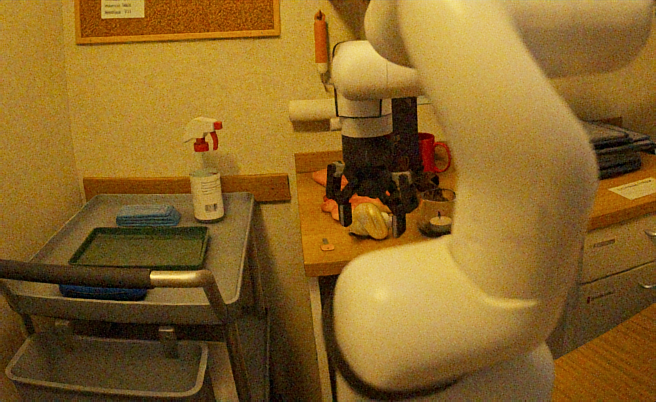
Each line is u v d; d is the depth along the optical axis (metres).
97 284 0.497
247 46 1.181
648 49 1.263
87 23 1.091
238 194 1.137
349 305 0.259
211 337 1.019
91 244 0.820
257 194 1.168
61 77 1.060
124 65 1.120
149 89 1.133
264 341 1.020
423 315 0.247
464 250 0.271
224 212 1.066
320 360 0.749
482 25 0.237
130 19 1.114
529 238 0.243
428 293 0.256
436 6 0.250
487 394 0.287
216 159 1.166
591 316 0.836
